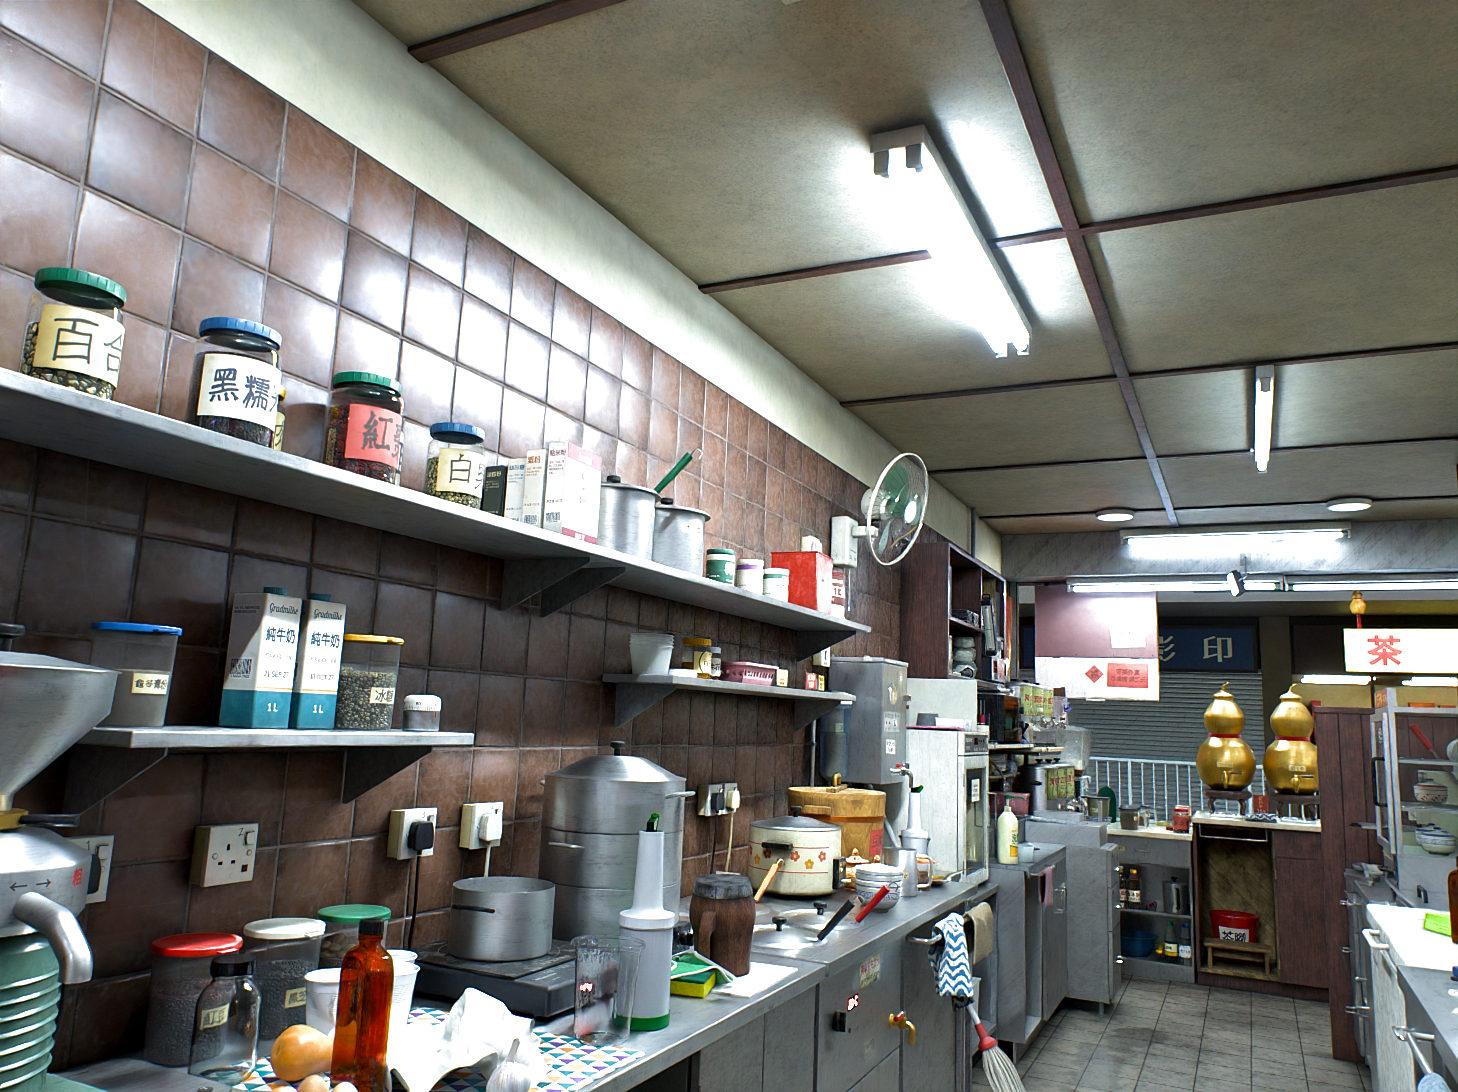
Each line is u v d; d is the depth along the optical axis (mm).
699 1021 1731
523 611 2314
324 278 1840
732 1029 1782
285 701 1586
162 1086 1295
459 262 2164
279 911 1708
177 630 1400
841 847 3260
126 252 1512
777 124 2261
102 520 1466
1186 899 5893
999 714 5132
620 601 2675
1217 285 2970
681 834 2212
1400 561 5919
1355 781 4642
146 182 1544
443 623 2082
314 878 1774
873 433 4581
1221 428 4338
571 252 2533
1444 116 2130
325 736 1525
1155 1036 4732
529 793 2309
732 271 3016
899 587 4845
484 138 2251
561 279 2491
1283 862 5629
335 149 1874
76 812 1385
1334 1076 4273
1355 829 4611
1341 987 4536
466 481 1808
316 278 1824
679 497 2976
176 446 1351
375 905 1797
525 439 2342
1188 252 2776
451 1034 1507
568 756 2446
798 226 2724
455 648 2111
